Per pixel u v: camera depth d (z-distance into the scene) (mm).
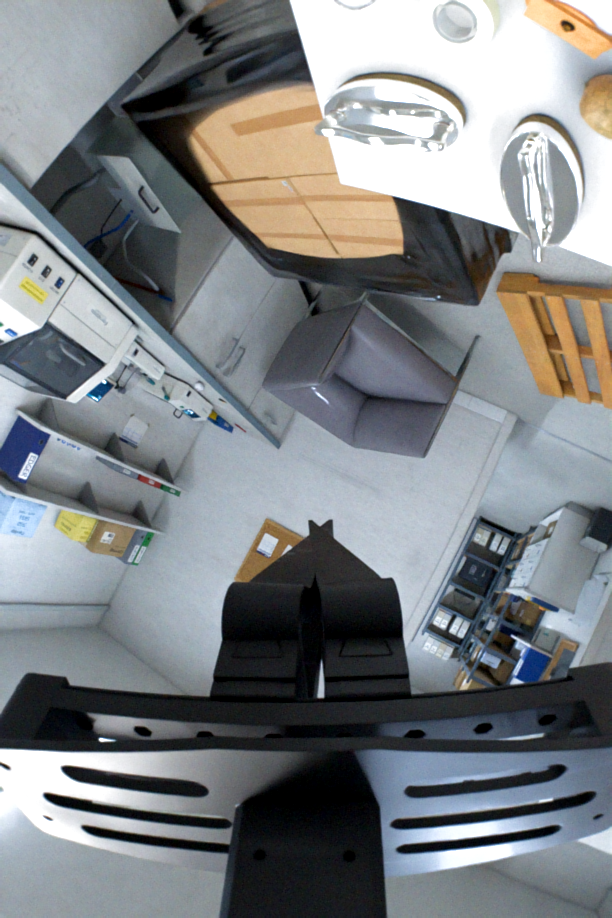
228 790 78
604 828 89
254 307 2333
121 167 1467
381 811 81
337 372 2492
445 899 1842
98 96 1095
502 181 363
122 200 1718
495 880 2154
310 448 3279
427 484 3038
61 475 2428
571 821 86
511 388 2724
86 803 89
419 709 92
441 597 6514
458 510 2949
